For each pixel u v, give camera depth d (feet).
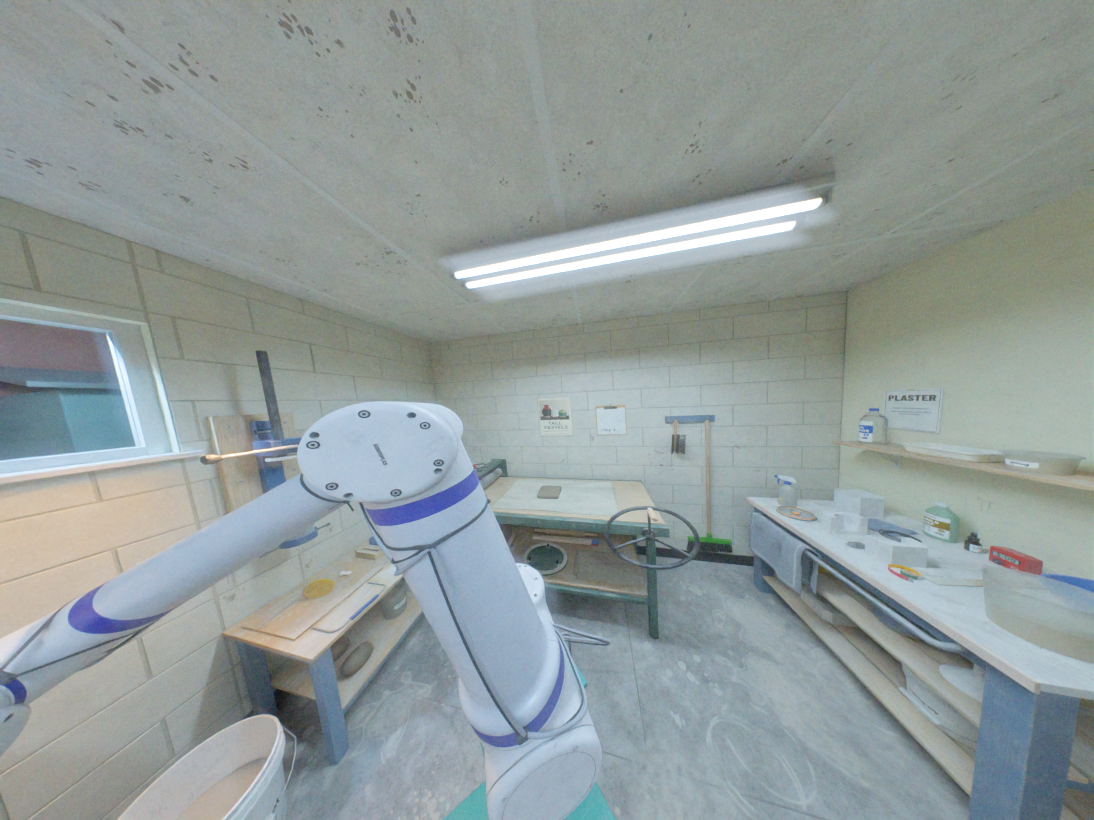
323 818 2.346
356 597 3.255
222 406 2.958
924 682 2.369
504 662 0.915
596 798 2.369
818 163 1.945
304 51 1.211
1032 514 2.729
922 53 1.326
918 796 2.310
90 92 1.324
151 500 2.452
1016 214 2.650
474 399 6.672
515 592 1.002
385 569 3.796
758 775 2.482
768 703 3.051
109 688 2.191
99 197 1.944
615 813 2.296
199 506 2.743
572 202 2.213
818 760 2.563
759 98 1.495
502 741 0.902
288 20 1.113
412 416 0.737
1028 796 1.812
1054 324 2.532
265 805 2.130
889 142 1.803
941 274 3.316
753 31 1.215
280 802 2.288
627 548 5.261
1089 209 2.323
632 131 1.646
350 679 3.104
